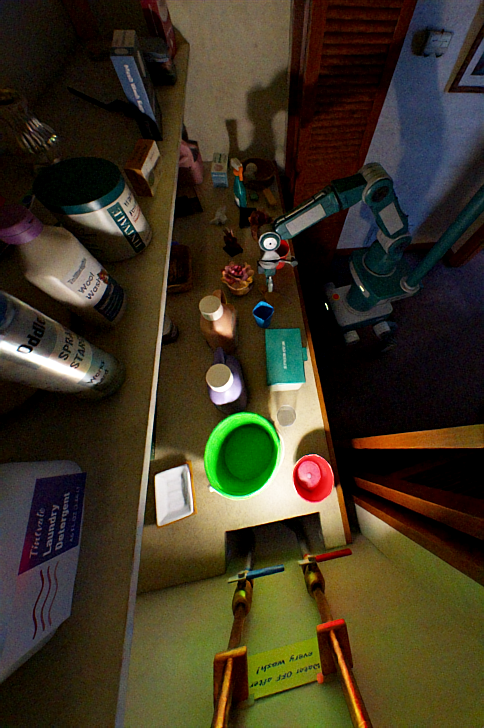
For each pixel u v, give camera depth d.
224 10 0.957
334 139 1.228
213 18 0.970
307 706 0.282
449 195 1.925
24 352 0.227
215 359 0.673
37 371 0.248
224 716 0.246
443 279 2.299
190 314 0.963
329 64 0.961
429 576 0.418
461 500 0.414
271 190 1.348
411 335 1.998
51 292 0.314
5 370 0.226
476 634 0.326
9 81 0.650
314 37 0.883
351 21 0.884
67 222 0.395
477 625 0.323
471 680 0.279
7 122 0.494
